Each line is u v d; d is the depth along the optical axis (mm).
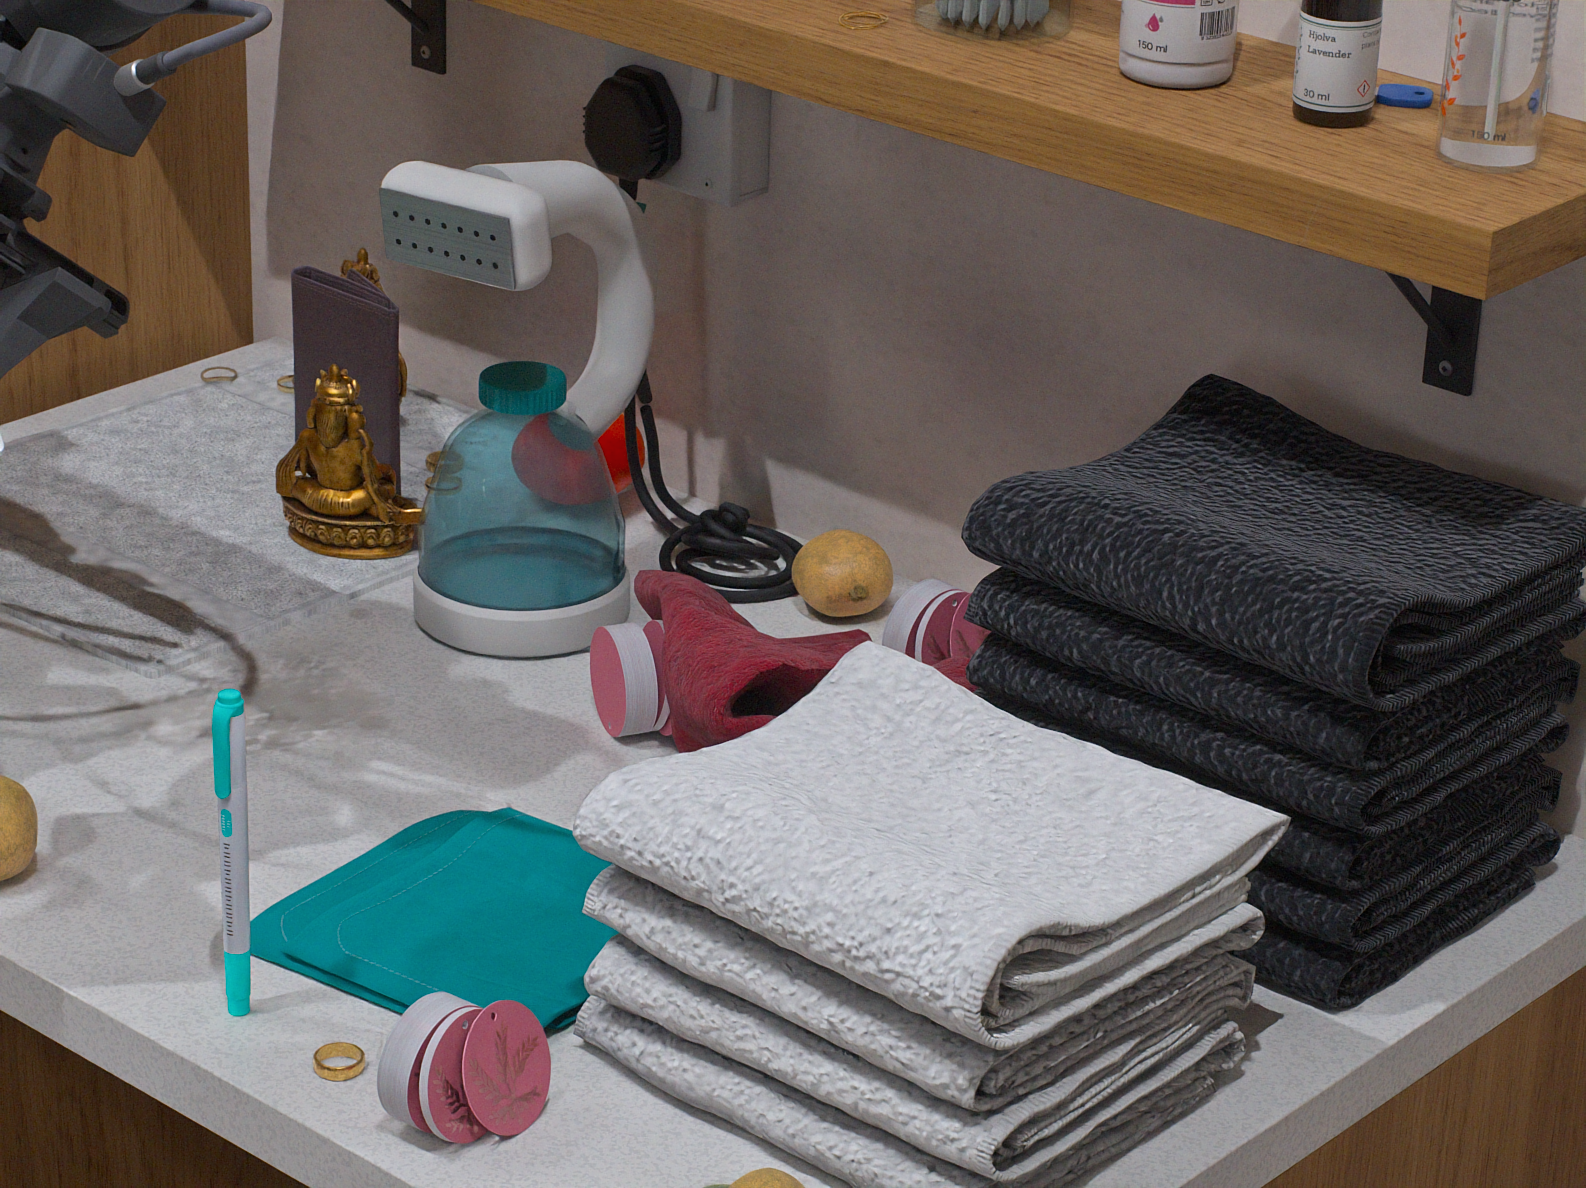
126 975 1560
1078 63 1654
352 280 2000
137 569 1910
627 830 1453
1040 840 1456
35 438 2059
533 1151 1453
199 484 2010
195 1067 1503
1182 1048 1477
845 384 1931
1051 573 1581
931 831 1458
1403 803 1552
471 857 1633
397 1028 1443
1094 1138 1447
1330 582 1508
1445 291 1670
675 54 1731
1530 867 1685
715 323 1979
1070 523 1575
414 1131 1463
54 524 1957
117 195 2125
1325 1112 1519
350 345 1976
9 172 1486
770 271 1942
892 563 1946
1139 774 1501
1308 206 1524
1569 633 1619
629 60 1919
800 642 1850
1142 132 1569
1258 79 1642
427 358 2138
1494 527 1601
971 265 1852
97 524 1959
